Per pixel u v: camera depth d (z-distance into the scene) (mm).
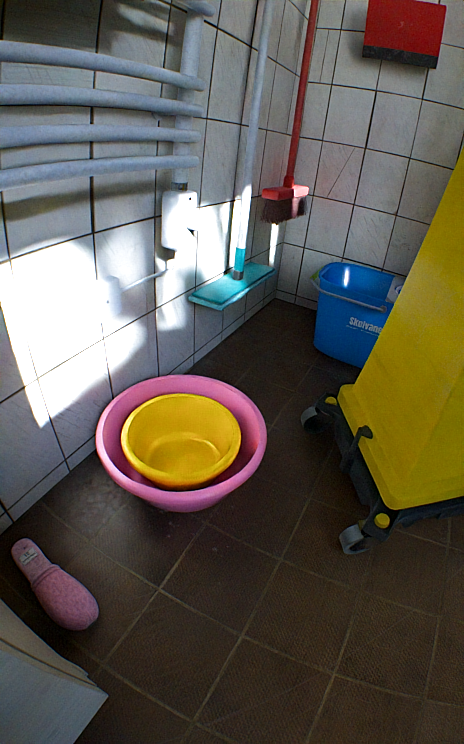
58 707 179
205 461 717
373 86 983
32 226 414
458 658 403
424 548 595
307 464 759
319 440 828
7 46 211
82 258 522
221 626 442
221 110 710
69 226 475
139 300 697
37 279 452
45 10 277
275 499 668
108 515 571
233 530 596
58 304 505
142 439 693
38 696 155
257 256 1187
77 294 536
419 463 526
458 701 339
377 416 651
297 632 446
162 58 494
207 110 669
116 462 619
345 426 751
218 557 544
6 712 122
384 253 1229
